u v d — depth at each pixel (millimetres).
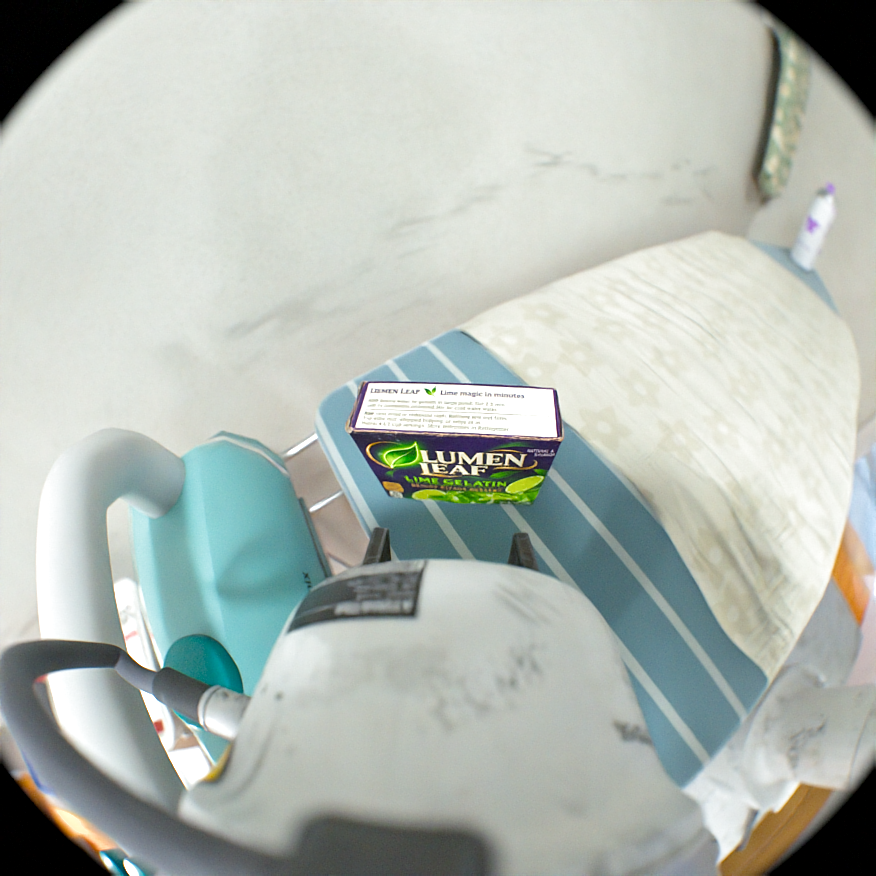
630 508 168
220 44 56
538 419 121
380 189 194
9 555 131
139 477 105
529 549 82
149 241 126
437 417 126
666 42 116
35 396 116
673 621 131
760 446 172
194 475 134
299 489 398
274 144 130
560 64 146
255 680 88
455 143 188
